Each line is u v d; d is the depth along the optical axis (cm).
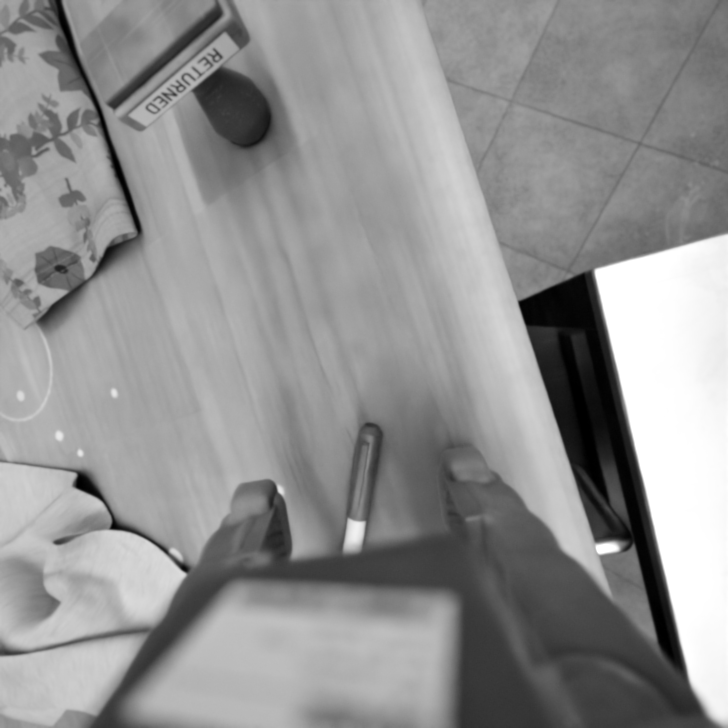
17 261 20.2
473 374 16.2
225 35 12.0
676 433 20.5
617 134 90.4
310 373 18.4
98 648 21.0
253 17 17.5
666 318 20.2
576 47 91.0
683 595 21.2
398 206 16.4
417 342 16.8
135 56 12.2
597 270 20.9
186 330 20.2
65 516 22.3
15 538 25.2
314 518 19.1
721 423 19.9
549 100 93.7
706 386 20.0
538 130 95.0
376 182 16.6
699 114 85.6
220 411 20.1
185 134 19.1
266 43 17.4
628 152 90.1
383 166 16.5
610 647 6.1
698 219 87.5
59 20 20.6
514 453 16.1
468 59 97.9
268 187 18.1
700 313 19.7
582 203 93.8
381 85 16.2
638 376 20.8
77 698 21.8
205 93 14.7
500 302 15.6
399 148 16.2
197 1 11.4
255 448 19.7
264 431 19.5
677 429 20.5
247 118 16.1
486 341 15.9
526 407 15.8
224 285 19.3
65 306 22.5
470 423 16.5
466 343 16.2
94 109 19.7
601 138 91.4
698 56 84.7
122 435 22.3
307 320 18.2
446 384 16.6
